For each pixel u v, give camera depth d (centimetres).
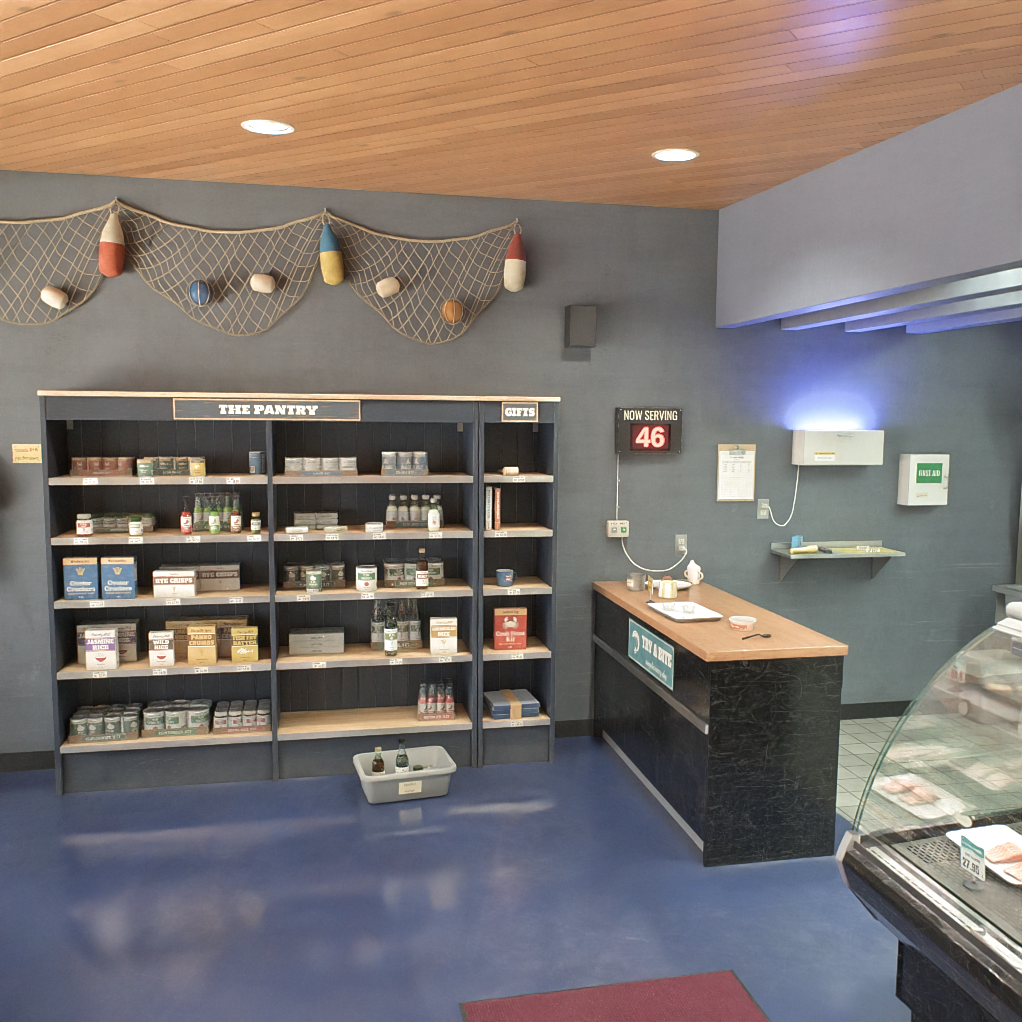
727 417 536.1
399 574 484.3
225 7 246.1
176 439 476.2
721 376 532.8
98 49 279.7
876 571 559.2
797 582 555.7
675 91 310.9
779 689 380.7
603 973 309.1
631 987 300.6
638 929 335.8
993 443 572.6
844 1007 292.3
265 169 438.6
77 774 451.3
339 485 496.2
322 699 504.8
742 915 345.9
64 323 461.3
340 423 491.7
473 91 314.5
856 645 568.0
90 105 338.4
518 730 493.9
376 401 458.9
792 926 338.7
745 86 304.4
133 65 293.7
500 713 492.0
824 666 383.8
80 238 458.8
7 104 338.8
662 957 318.5
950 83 298.0
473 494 473.0
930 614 576.1
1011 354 568.7
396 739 481.1
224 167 435.8
